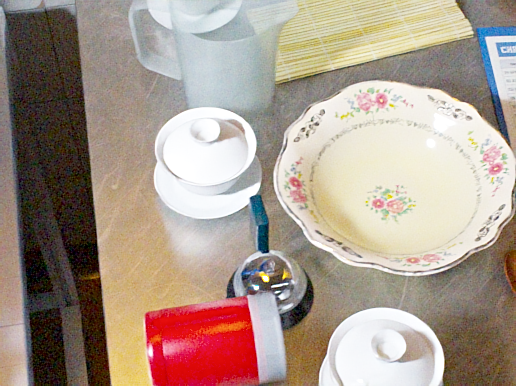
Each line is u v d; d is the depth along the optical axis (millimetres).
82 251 2058
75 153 1832
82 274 2095
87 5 1277
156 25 1256
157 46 1236
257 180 1098
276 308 945
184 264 1056
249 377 932
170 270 1052
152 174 1124
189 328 924
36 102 1717
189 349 918
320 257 1060
